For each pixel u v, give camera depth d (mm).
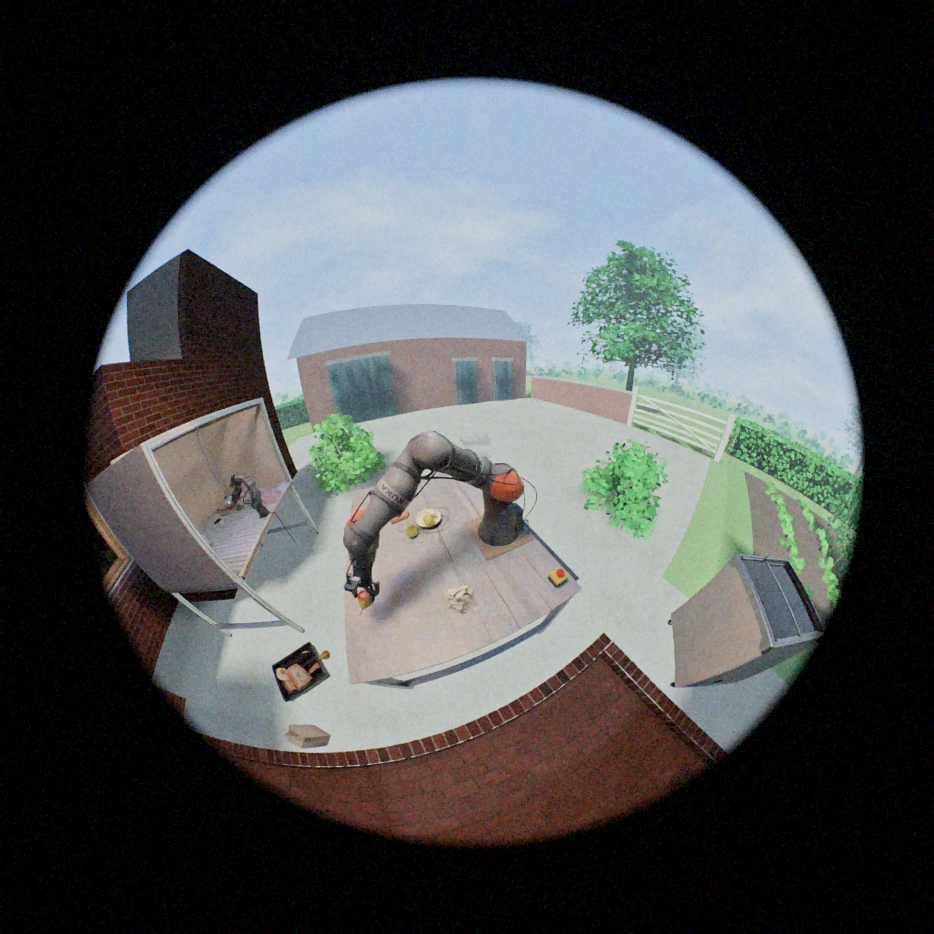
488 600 761
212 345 1015
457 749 456
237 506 1141
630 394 5526
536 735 511
